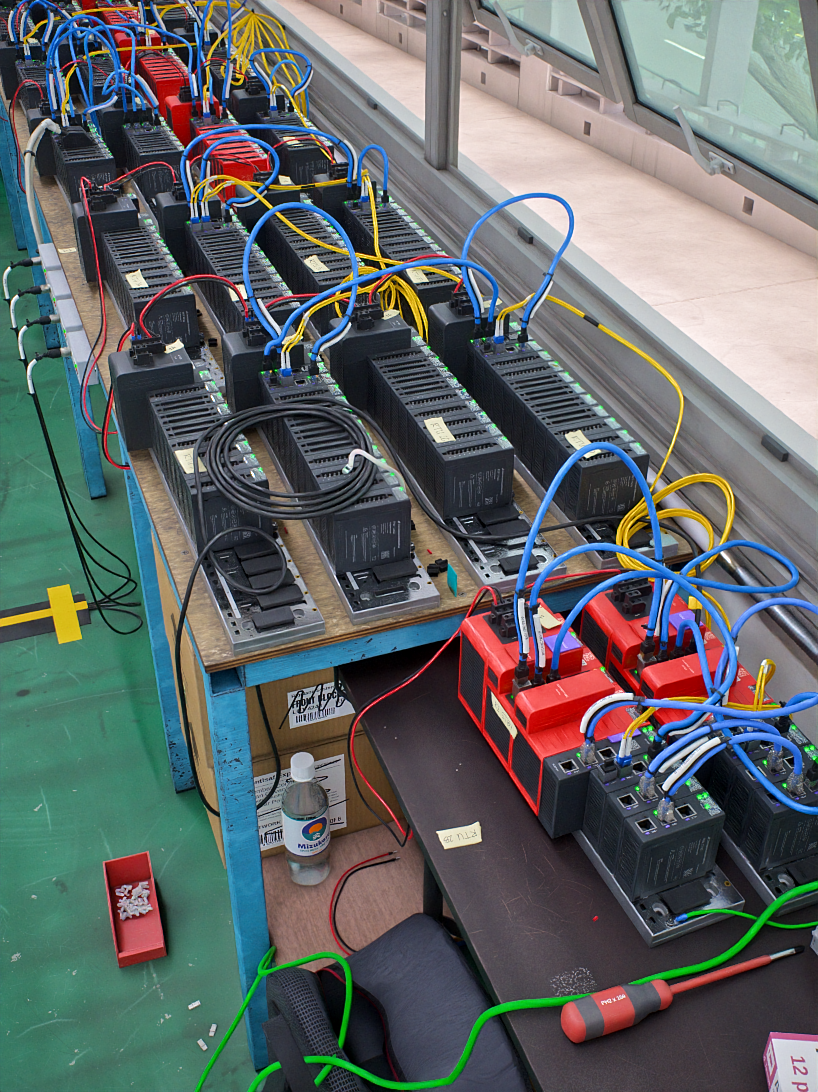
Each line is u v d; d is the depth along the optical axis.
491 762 1.344
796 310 3.027
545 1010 1.098
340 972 1.466
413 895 1.714
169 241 2.074
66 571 2.759
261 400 1.650
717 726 1.141
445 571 1.450
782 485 1.394
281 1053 1.281
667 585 1.299
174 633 1.698
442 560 1.449
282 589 1.380
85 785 2.237
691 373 1.600
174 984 1.904
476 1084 1.316
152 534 1.731
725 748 1.218
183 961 1.937
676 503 1.527
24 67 2.817
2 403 3.377
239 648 1.320
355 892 1.718
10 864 2.090
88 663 2.507
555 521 1.537
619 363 1.700
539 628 1.222
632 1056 1.063
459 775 1.328
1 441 3.214
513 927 1.169
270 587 1.371
